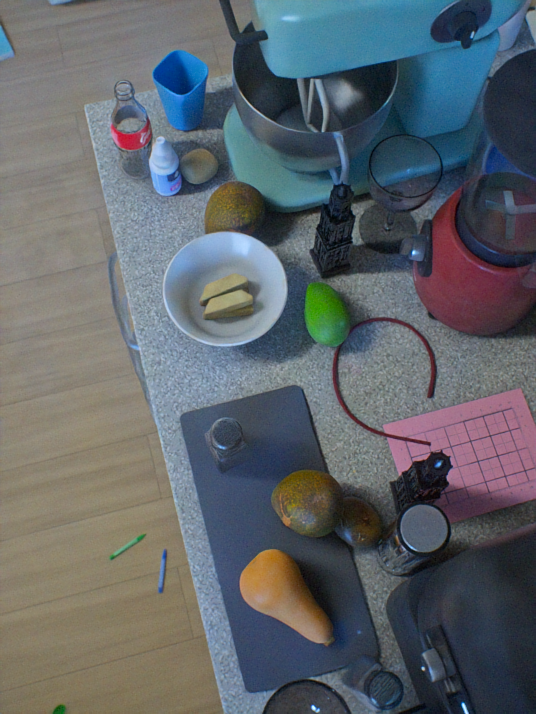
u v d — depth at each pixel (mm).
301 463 1046
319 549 1008
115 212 1180
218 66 2392
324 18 893
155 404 1078
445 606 729
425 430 1065
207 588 994
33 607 1846
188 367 1097
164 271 1147
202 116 1228
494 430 1066
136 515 1923
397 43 957
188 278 1109
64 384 2038
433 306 1096
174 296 1082
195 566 1004
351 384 1090
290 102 1189
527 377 1096
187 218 1178
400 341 1113
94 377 2045
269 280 1101
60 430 1995
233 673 960
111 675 1796
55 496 1937
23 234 2188
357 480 1044
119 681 1791
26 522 1914
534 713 662
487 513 1030
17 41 2420
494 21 970
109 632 1828
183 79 1207
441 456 878
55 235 2188
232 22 926
